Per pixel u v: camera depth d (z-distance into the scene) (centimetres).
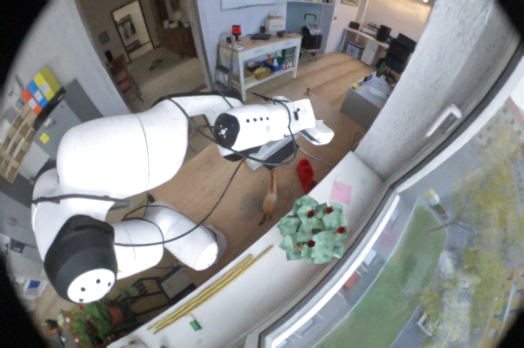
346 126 107.9
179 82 257.1
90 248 8.5
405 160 46.2
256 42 167.2
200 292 39.4
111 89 109.9
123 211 142.3
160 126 17.7
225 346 29.9
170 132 19.0
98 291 7.9
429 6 125.5
